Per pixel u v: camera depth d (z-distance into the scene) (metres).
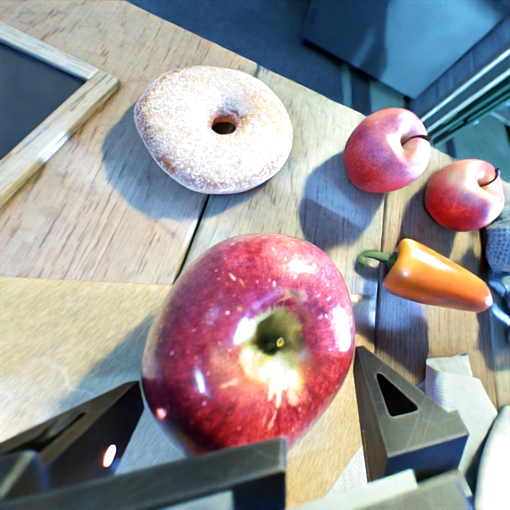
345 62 1.400
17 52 0.143
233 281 0.098
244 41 1.163
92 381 0.123
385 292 0.217
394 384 0.109
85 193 0.142
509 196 0.358
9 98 0.136
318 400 0.106
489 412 0.214
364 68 1.330
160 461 0.126
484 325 0.261
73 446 0.070
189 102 0.158
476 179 0.229
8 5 0.151
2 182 0.123
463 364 0.216
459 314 0.249
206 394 0.081
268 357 0.107
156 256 0.149
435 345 0.225
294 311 0.107
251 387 0.090
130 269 0.142
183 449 0.084
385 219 0.241
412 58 1.249
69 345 0.123
